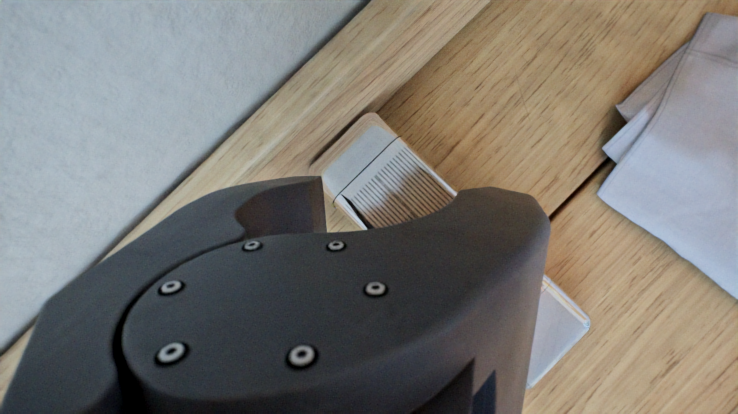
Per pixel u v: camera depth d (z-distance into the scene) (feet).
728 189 0.592
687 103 0.627
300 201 0.425
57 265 0.498
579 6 0.733
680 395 0.626
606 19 0.724
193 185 0.532
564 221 0.681
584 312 0.589
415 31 0.594
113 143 0.416
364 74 0.575
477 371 0.214
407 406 0.171
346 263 0.224
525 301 0.253
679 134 0.610
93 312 0.188
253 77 0.507
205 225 0.283
